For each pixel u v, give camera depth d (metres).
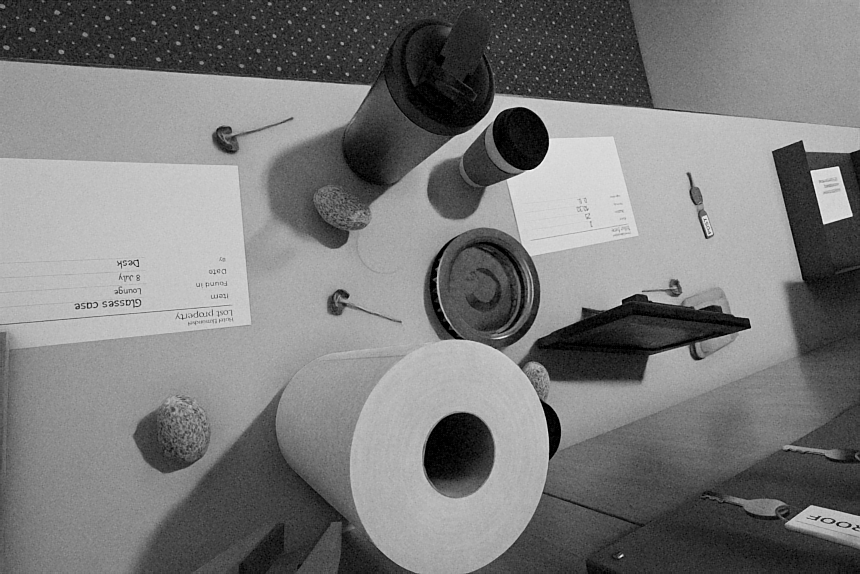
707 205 0.802
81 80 0.411
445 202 0.564
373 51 1.585
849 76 1.583
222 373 0.428
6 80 0.387
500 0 1.888
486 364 0.288
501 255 0.587
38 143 0.390
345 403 0.278
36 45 1.151
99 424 0.380
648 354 0.671
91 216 0.400
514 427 0.291
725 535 0.292
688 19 2.038
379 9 1.621
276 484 0.434
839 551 0.255
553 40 1.991
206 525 0.403
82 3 1.211
